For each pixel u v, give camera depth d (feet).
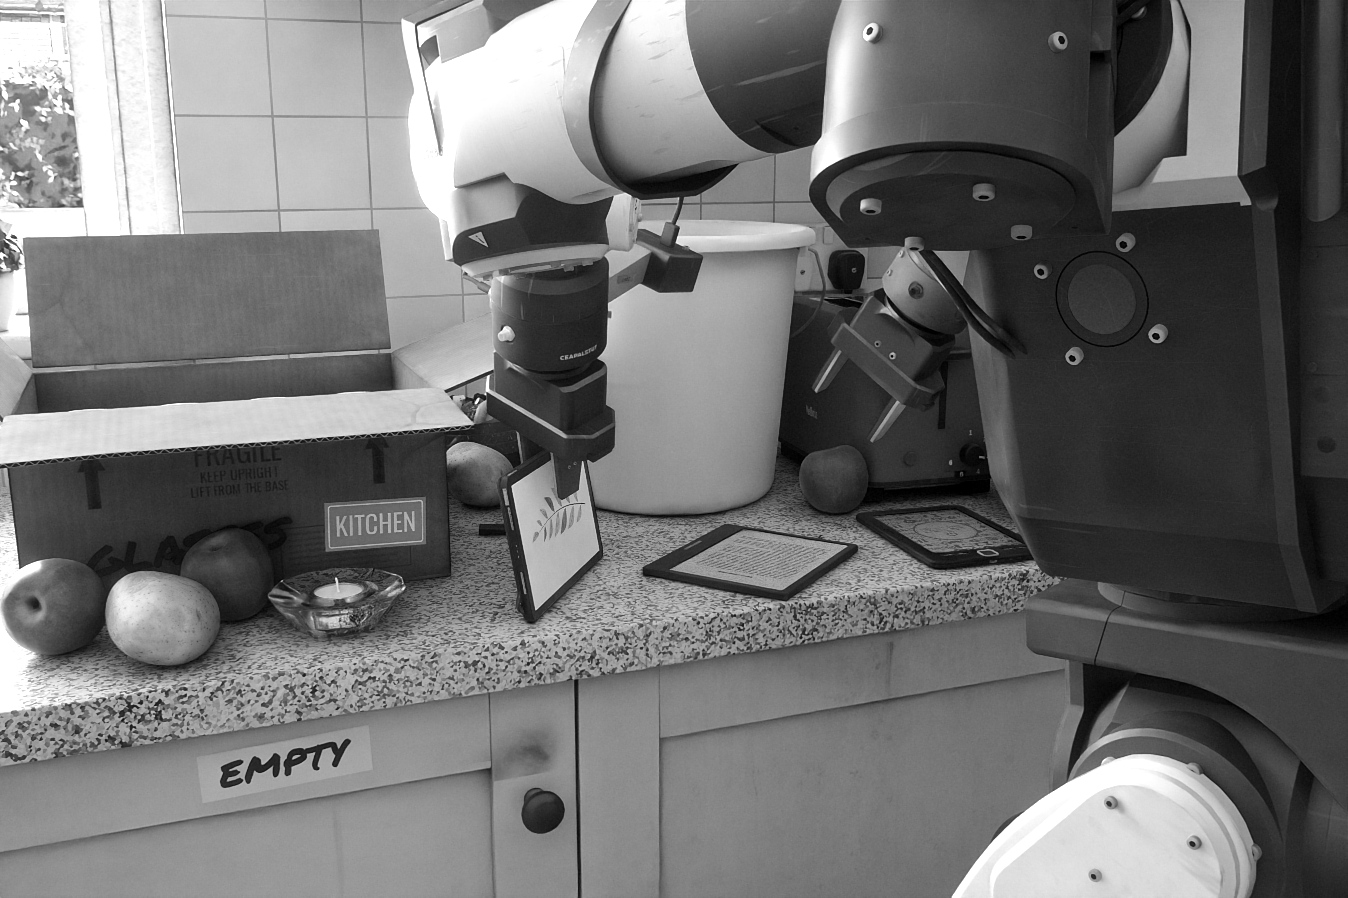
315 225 4.715
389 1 4.644
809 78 1.540
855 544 3.856
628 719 3.398
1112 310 1.800
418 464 3.536
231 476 3.363
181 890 3.086
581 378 3.241
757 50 1.554
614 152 1.786
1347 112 1.615
